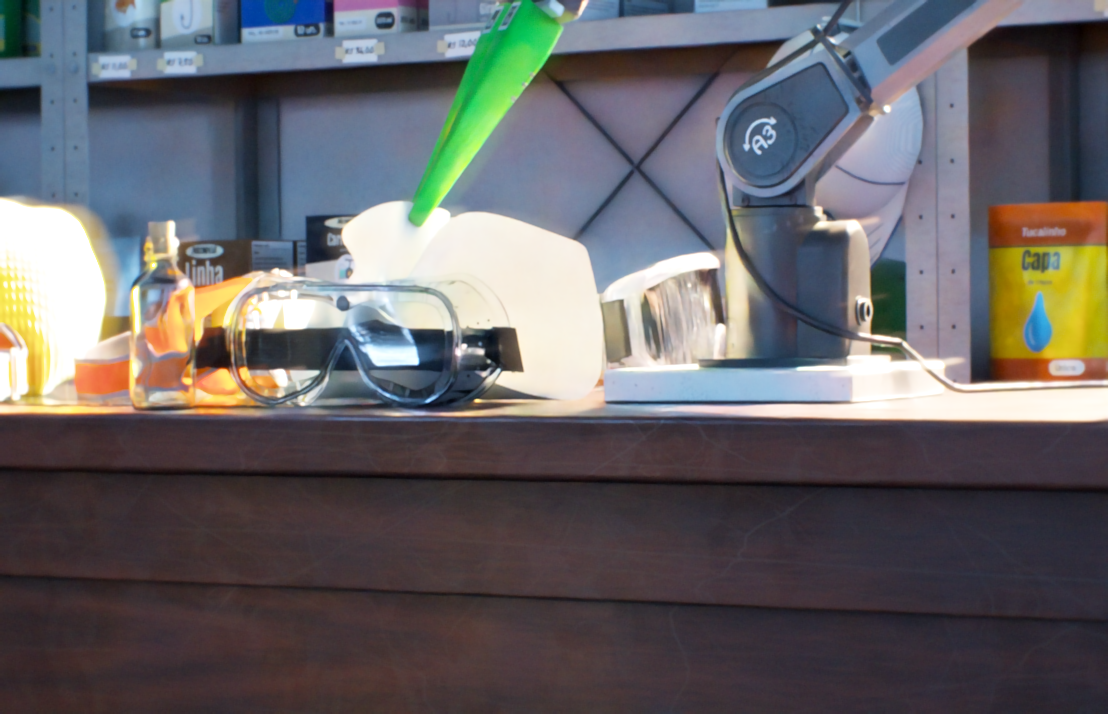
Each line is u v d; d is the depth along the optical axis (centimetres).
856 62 195.4
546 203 397.5
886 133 322.1
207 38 376.8
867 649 169.0
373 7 364.5
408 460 180.4
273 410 190.6
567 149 395.8
